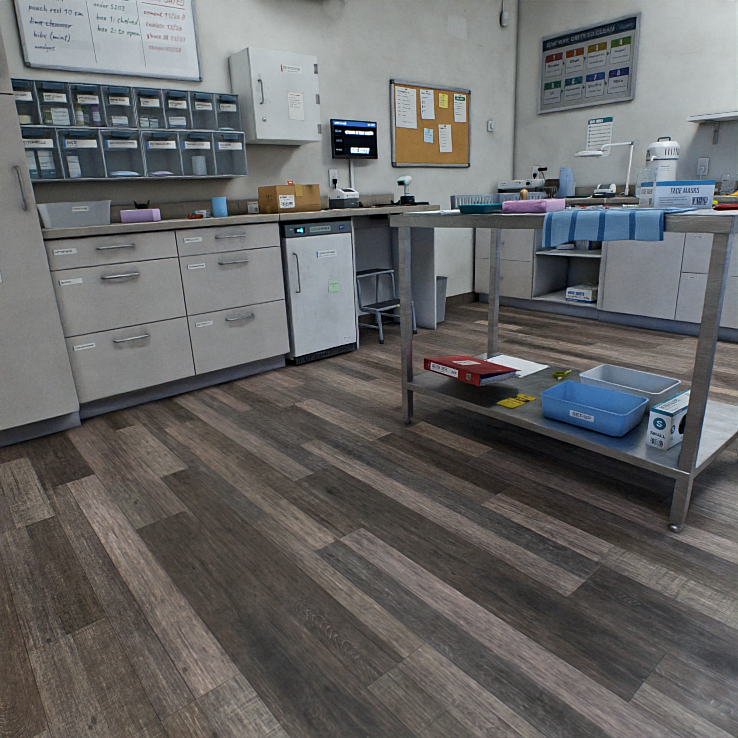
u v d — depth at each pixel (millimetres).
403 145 4033
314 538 1595
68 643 1232
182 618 1300
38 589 1417
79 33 2568
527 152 4799
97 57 2641
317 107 3239
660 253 3551
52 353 2302
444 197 4452
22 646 1225
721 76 3539
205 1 2919
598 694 1047
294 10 3262
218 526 1675
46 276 2224
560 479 1856
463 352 3414
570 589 1337
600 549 1481
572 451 2052
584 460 1979
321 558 1503
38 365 2276
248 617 1296
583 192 4468
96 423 2536
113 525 1701
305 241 3111
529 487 1816
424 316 4087
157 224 2547
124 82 2754
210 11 2948
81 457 2187
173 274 2664
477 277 4852
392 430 2316
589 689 1059
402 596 1344
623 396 1840
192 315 2778
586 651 1150
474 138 4532
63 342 2321
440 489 1831
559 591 1332
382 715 1029
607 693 1048
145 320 2624
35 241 2170
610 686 1063
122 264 2498
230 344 2950
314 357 3354
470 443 2160
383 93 3828
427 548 1525
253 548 1560
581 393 1955
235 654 1188
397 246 4136
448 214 1895
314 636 1230
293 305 3153
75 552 1570
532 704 1035
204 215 2795
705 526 1554
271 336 3108
